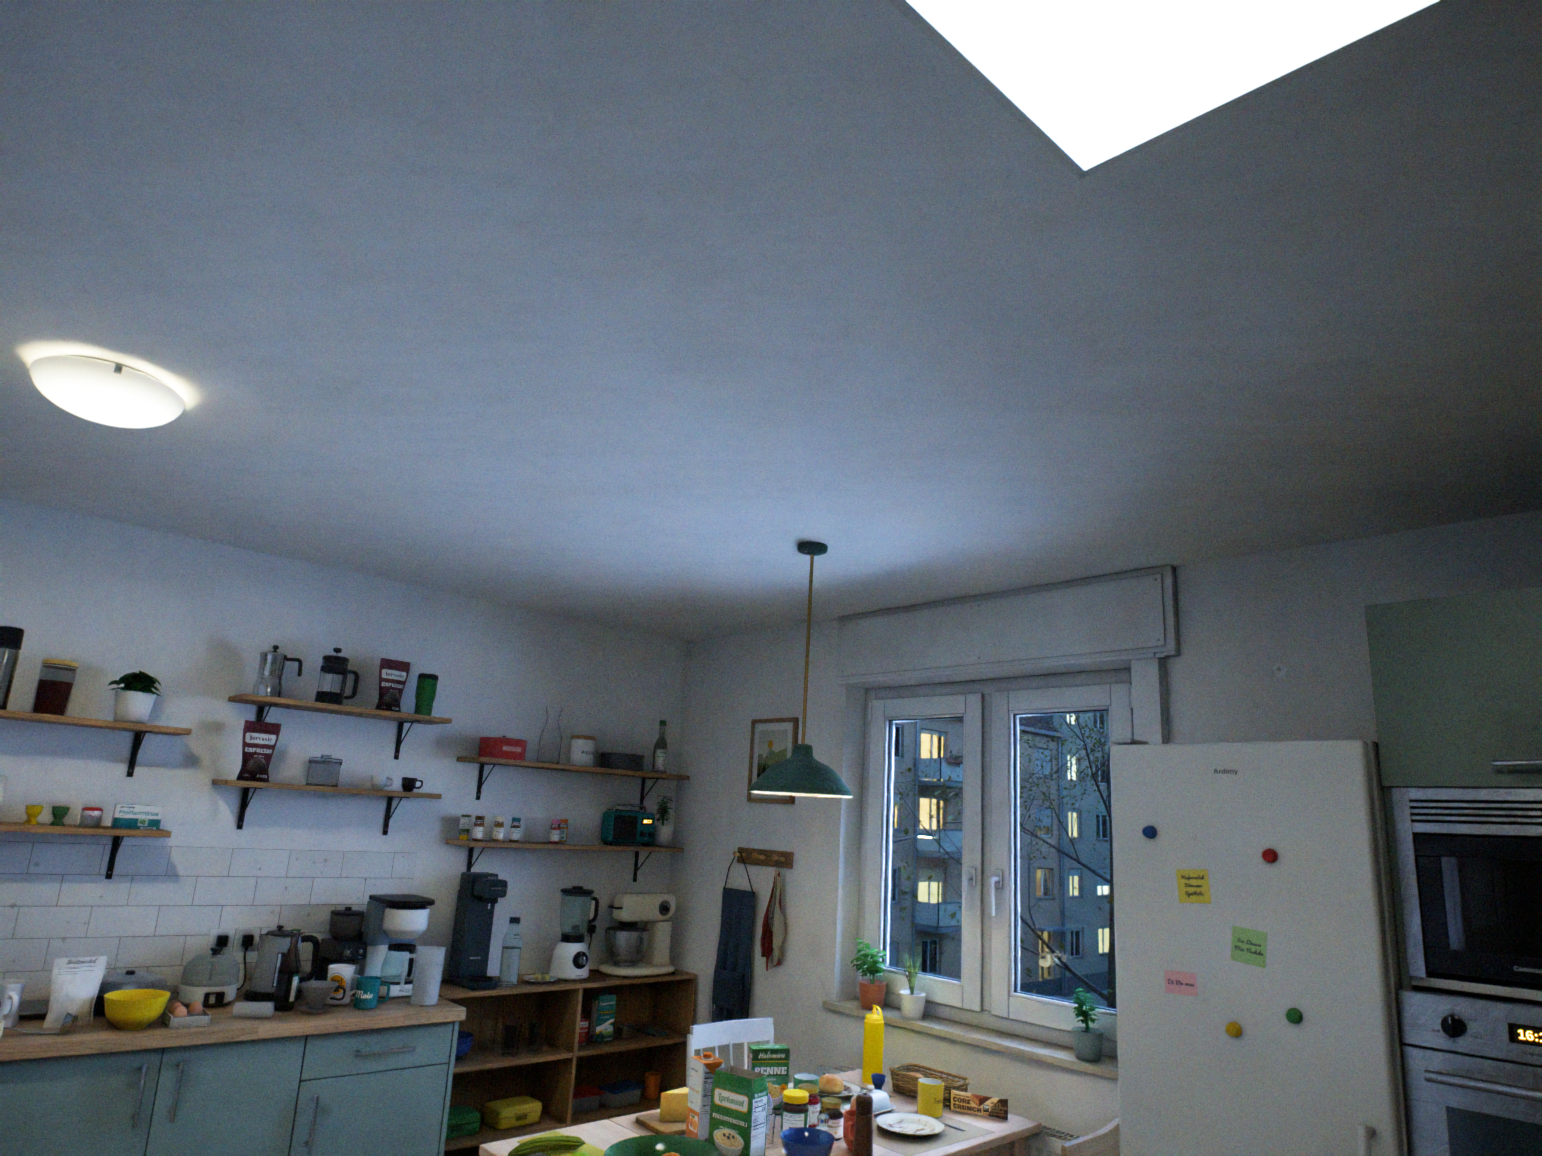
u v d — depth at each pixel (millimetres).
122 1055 2623
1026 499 2552
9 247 1589
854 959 3686
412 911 3444
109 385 1991
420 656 3970
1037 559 3108
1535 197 1257
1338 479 2283
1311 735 2688
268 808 3483
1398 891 1987
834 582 3559
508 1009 3991
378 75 1168
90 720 2967
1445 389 1804
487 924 3851
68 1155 2503
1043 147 1231
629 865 4518
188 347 1931
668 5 1044
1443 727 1975
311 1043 2963
